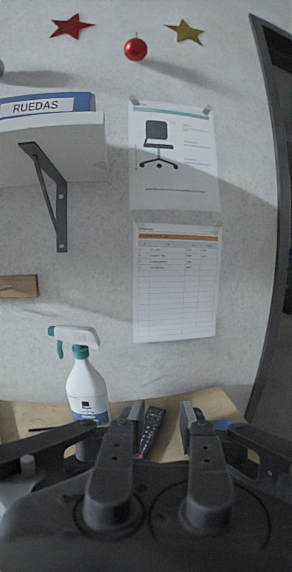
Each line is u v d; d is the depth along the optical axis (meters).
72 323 0.428
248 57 0.378
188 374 0.508
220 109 0.399
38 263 0.392
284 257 0.489
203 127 0.401
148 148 0.391
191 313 0.474
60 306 0.416
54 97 0.170
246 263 0.481
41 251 0.389
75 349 0.336
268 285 0.507
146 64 0.347
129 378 0.478
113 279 0.428
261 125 0.425
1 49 0.265
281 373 1.551
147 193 0.406
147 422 0.375
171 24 0.325
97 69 0.331
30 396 0.439
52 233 0.388
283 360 1.751
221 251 0.462
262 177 0.450
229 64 0.376
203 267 0.460
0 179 0.297
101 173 0.339
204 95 0.386
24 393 0.434
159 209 0.412
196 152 0.410
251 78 0.394
